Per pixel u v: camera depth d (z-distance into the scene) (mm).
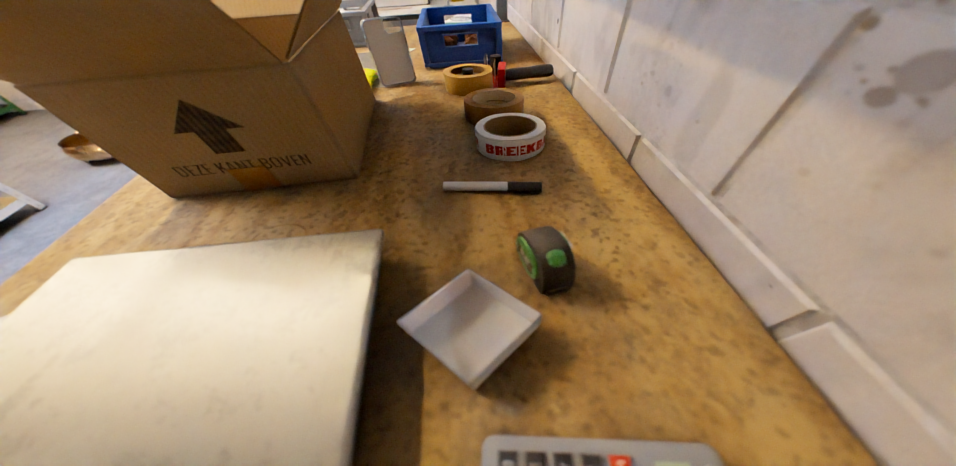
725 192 321
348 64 547
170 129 375
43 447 196
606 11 496
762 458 212
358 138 518
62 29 248
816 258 236
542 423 233
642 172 461
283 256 306
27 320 265
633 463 201
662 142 404
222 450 190
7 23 236
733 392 242
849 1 199
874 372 212
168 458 189
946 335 174
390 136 578
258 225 412
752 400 237
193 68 321
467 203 425
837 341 230
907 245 185
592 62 575
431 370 265
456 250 363
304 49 376
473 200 429
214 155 413
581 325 288
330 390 213
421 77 809
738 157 293
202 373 225
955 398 174
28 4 221
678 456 202
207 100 353
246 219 422
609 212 399
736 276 316
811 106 224
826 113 216
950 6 159
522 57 895
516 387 252
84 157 2053
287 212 429
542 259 277
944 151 165
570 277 292
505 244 367
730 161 302
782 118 252
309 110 378
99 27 251
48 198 1896
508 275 334
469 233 383
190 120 369
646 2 394
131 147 388
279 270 293
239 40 286
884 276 197
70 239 408
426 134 577
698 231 361
